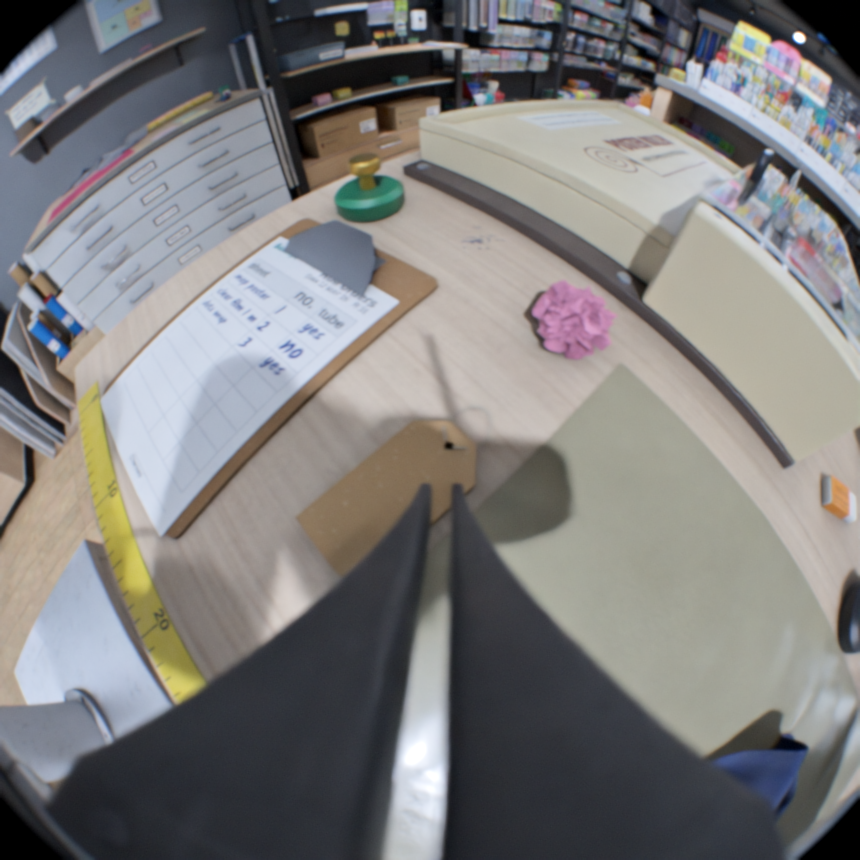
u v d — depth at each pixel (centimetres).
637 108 94.9
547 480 17.1
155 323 23.2
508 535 16.1
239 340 21.1
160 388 19.9
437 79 143.3
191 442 18.2
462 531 8.4
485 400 19.2
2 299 75.3
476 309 21.9
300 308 21.9
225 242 27.0
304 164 144.6
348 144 149.5
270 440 18.6
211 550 16.1
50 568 93.5
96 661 22.4
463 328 21.2
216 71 85.0
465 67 140.0
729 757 8.8
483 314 21.7
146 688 22.1
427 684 13.4
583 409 18.7
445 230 25.6
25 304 88.3
